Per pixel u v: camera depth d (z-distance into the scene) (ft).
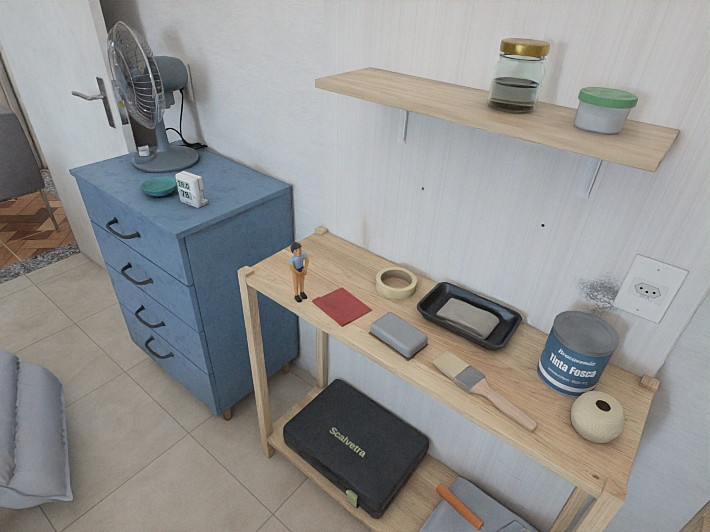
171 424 5.399
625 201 2.524
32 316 6.854
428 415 4.529
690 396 2.965
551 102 2.544
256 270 3.689
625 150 1.928
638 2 2.117
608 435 2.385
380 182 3.601
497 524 4.091
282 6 3.704
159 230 3.902
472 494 4.269
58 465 4.373
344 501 4.331
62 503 4.584
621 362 2.959
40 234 8.787
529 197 2.869
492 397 2.657
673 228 2.431
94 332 6.627
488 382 2.803
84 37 4.786
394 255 3.856
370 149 3.519
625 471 2.343
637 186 2.453
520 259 3.102
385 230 3.795
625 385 2.830
